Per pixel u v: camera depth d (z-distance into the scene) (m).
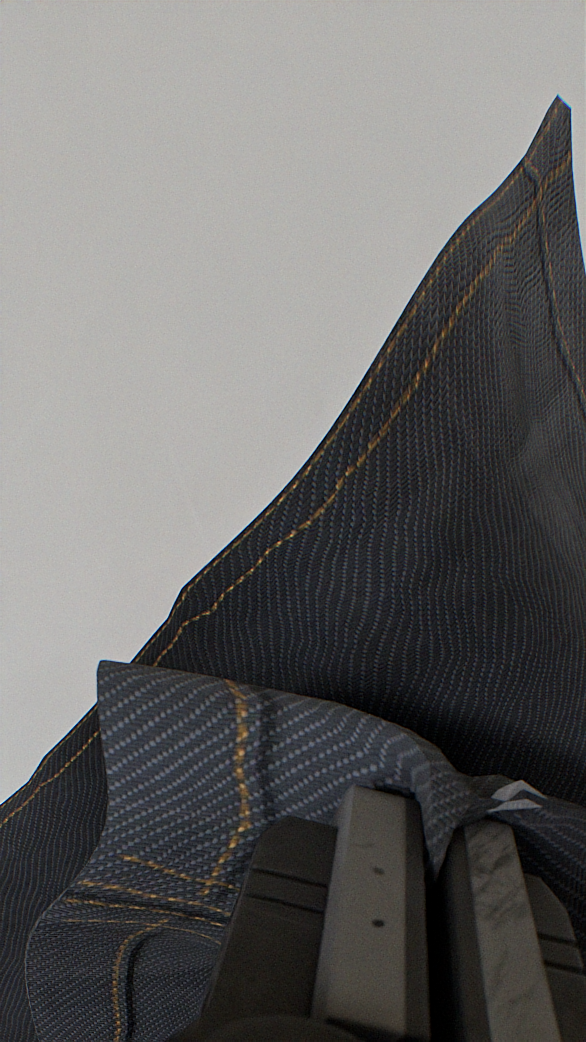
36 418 0.176
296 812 0.074
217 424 0.172
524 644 0.118
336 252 0.168
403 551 0.108
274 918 0.052
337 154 0.167
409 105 0.166
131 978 0.119
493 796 0.062
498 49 0.164
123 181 0.171
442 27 0.165
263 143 0.168
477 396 0.114
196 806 0.075
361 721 0.065
